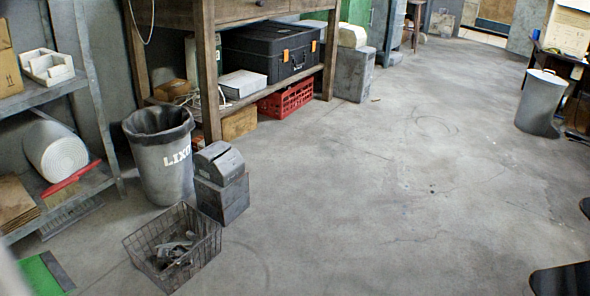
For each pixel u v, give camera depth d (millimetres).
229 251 1057
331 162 1553
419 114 2093
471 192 1373
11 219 865
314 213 1241
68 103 1267
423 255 1059
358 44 2031
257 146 1653
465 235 1139
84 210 1134
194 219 1179
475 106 2297
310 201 1301
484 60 3726
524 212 1247
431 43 4291
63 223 1059
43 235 995
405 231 1163
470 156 1649
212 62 1170
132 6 1277
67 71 930
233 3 1161
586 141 1894
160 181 1157
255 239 1112
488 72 3225
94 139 1450
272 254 1057
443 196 1347
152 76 1639
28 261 904
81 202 1156
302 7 1562
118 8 1330
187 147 1182
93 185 1125
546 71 1992
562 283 613
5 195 960
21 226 900
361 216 1232
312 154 1608
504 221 1201
